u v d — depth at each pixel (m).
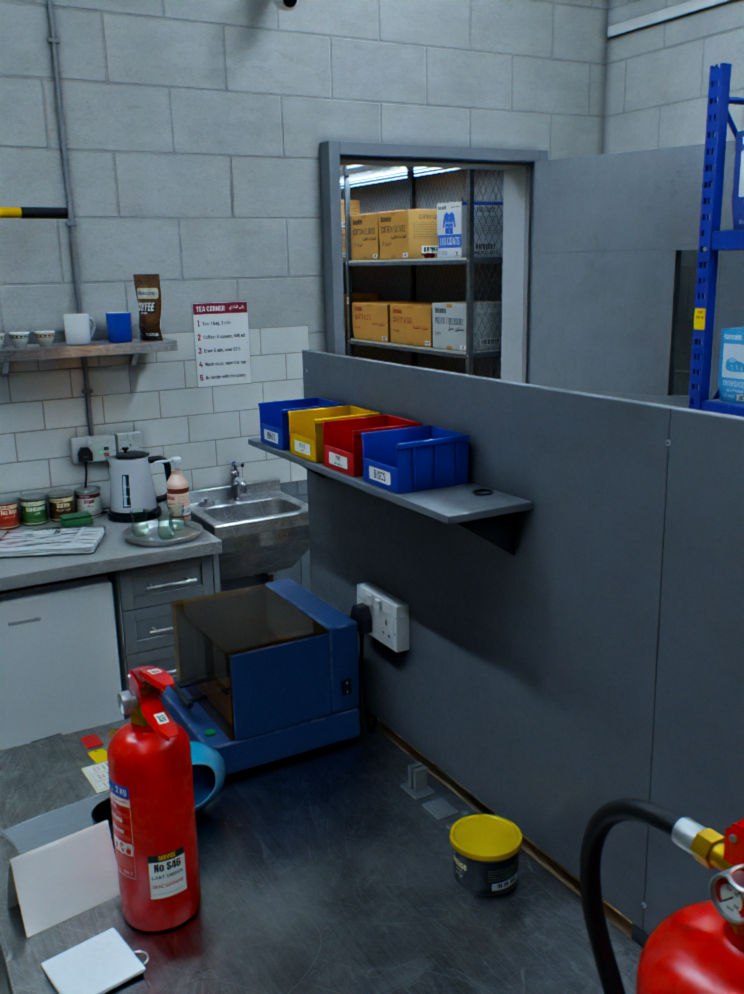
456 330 4.497
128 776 1.238
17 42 2.952
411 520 1.623
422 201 5.413
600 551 1.217
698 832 0.655
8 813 1.586
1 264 3.053
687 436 1.065
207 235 3.362
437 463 1.404
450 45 3.680
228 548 3.251
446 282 5.314
